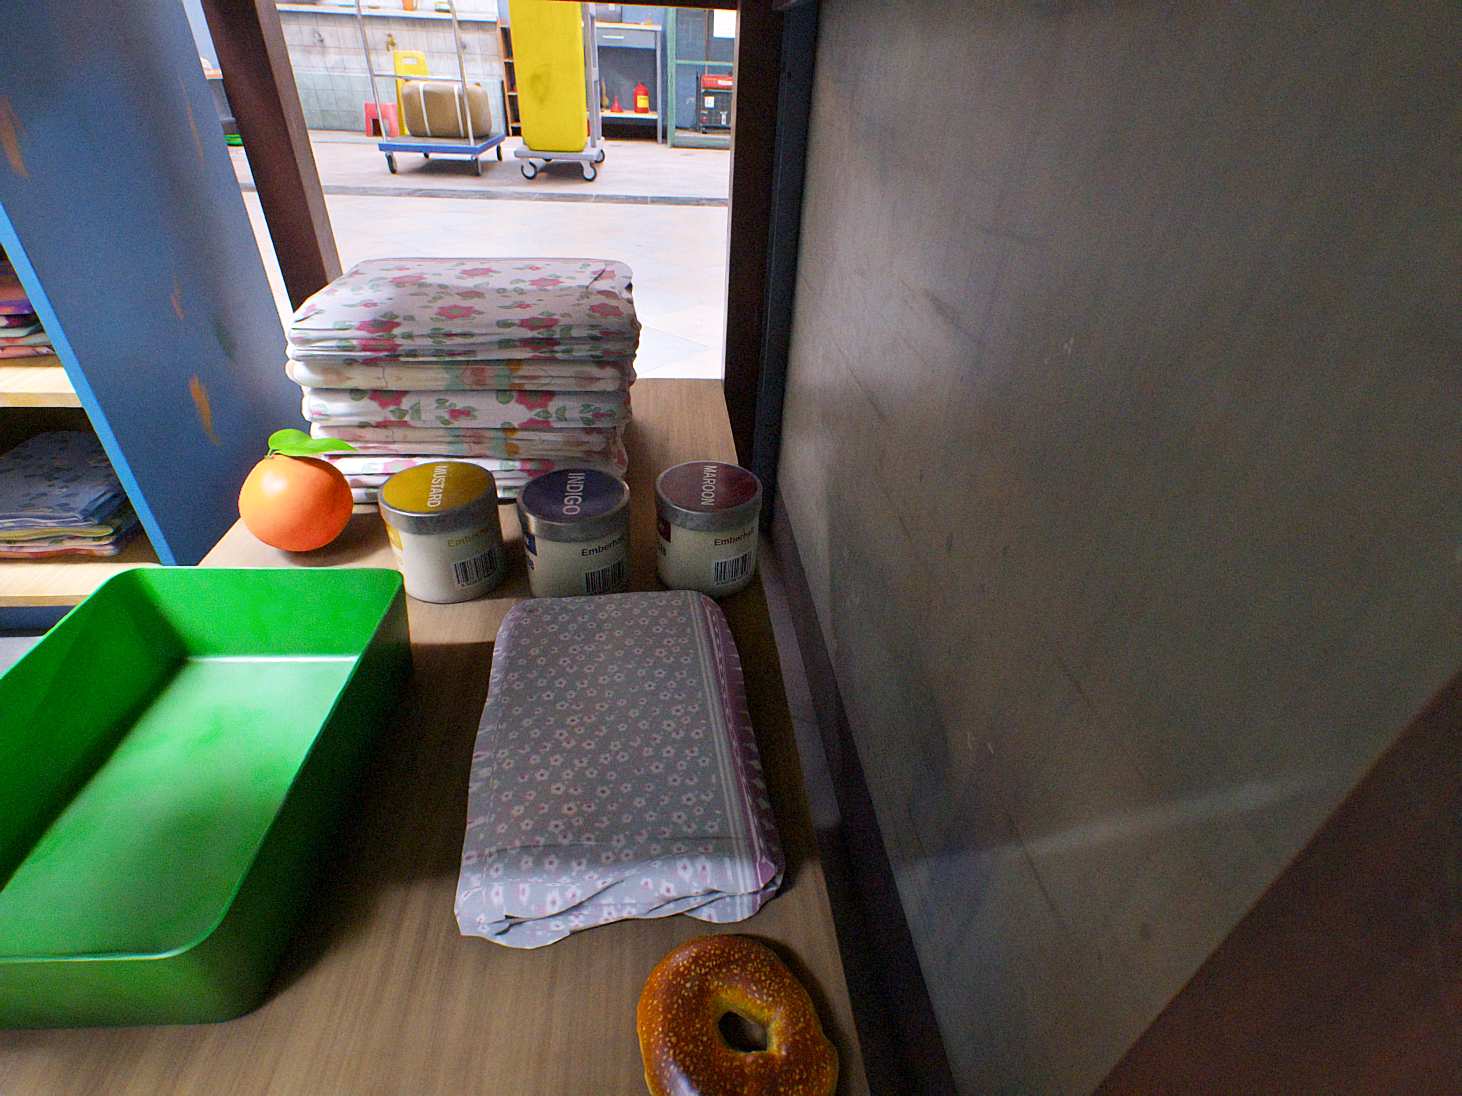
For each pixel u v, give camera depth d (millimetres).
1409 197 178
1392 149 182
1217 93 238
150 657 574
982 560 416
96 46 749
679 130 6550
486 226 3167
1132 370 283
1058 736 338
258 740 529
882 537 601
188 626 582
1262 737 224
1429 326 174
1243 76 228
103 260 755
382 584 571
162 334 844
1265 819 223
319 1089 357
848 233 696
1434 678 174
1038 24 349
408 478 663
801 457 937
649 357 1877
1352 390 193
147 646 571
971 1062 439
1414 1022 100
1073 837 327
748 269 1029
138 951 405
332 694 569
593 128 4435
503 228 3147
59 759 490
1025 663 368
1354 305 192
